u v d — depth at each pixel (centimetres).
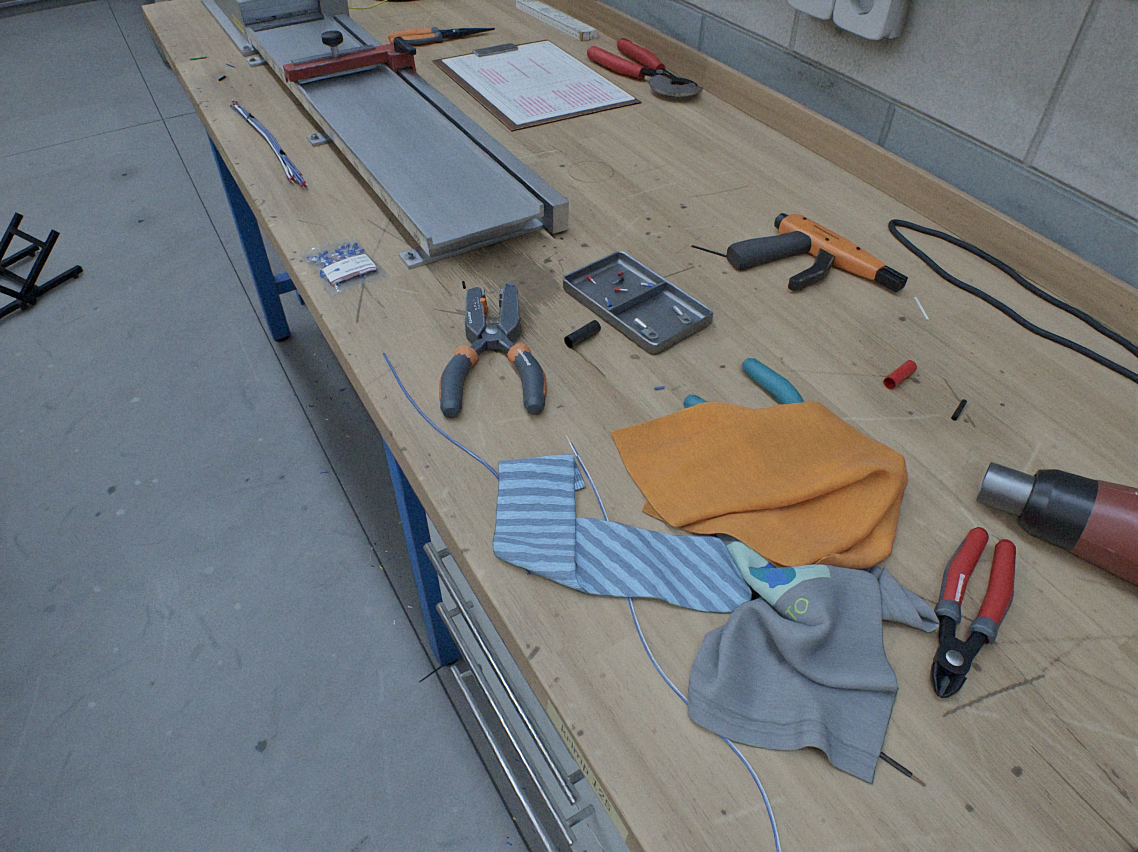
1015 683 52.5
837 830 45.7
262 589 159.9
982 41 85.2
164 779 131.8
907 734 50.0
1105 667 53.3
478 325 76.6
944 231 94.9
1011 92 84.5
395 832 126.9
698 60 123.4
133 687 143.8
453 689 145.2
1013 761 48.6
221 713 140.7
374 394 72.4
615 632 55.2
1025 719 50.7
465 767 134.8
